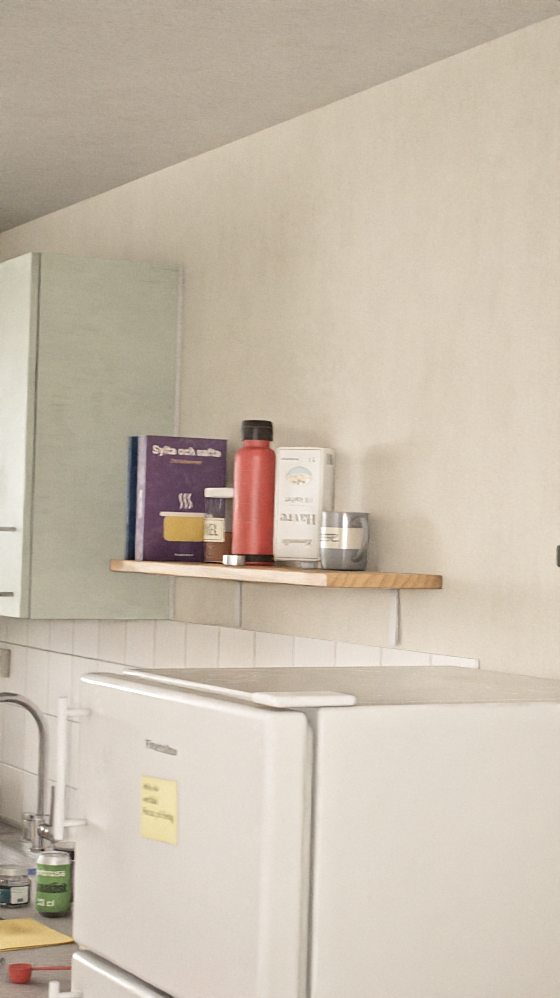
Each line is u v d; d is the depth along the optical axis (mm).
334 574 2771
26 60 2998
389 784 2048
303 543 3080
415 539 2942
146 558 3424
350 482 3130
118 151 3695
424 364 2936
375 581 2805
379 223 3075
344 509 3145
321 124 3264
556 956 2156
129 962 2279
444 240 2897
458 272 2859
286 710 2000
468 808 2098
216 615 3567
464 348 2837
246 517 3260
